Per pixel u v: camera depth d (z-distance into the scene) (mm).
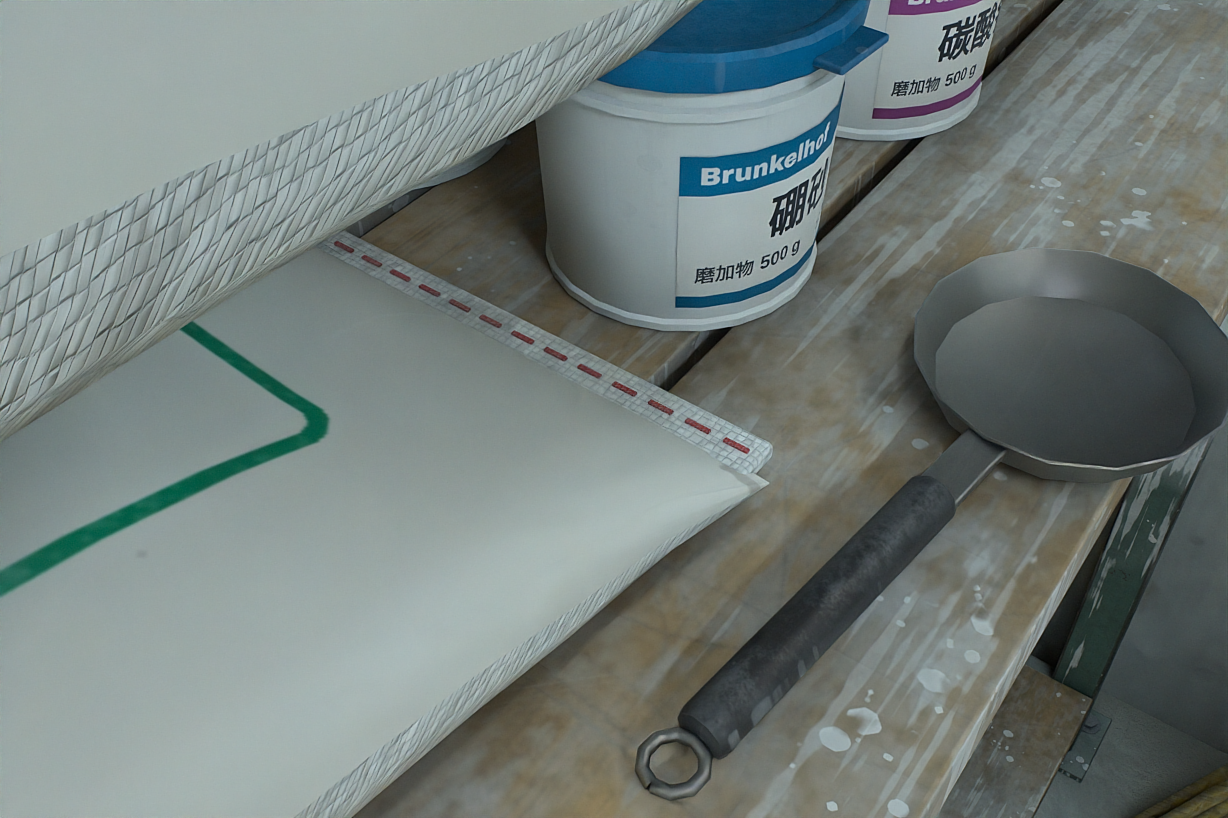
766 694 321
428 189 528
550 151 428
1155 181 515
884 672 343
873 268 474
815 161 420
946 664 345
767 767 322
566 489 312
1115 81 574
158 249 173
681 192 405
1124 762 1192
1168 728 1218
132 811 225
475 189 514
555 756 325
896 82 518
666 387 445
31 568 244
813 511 385
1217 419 380
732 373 431
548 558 299
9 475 261
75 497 261
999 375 424
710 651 348
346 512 278
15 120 150
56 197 157
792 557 372
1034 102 561
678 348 442
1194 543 1078
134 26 160
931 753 325
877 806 314
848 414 416
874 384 427
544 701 337
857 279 469
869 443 407
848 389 425
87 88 156
